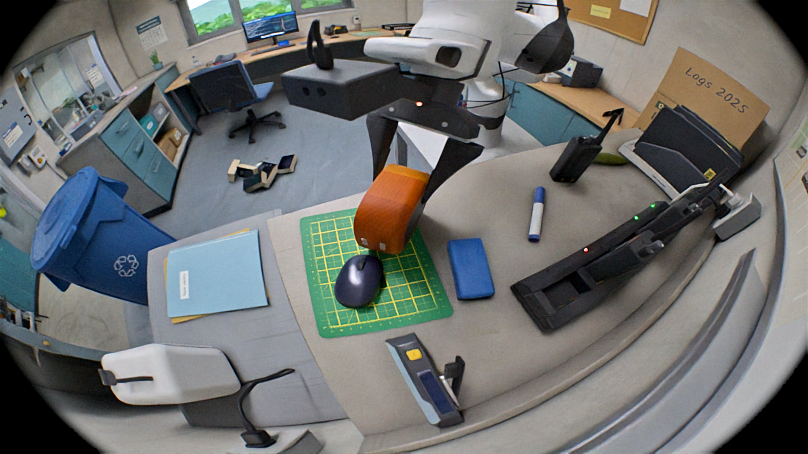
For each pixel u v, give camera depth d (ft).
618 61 2.782
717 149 0.954
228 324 1.426
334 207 1.435
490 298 1.094
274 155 5.969
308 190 5.188
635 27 1.974
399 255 1.236
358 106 0.461
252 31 5.539
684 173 1.267
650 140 1.511
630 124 2.682
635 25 1.943
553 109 3.308
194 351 0.963
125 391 0.426
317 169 5.588
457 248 1.162
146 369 0.584
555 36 0.657
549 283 0.947
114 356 0.569
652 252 0.658
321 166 5.649
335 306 1.066
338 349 0.940
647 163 1.572
